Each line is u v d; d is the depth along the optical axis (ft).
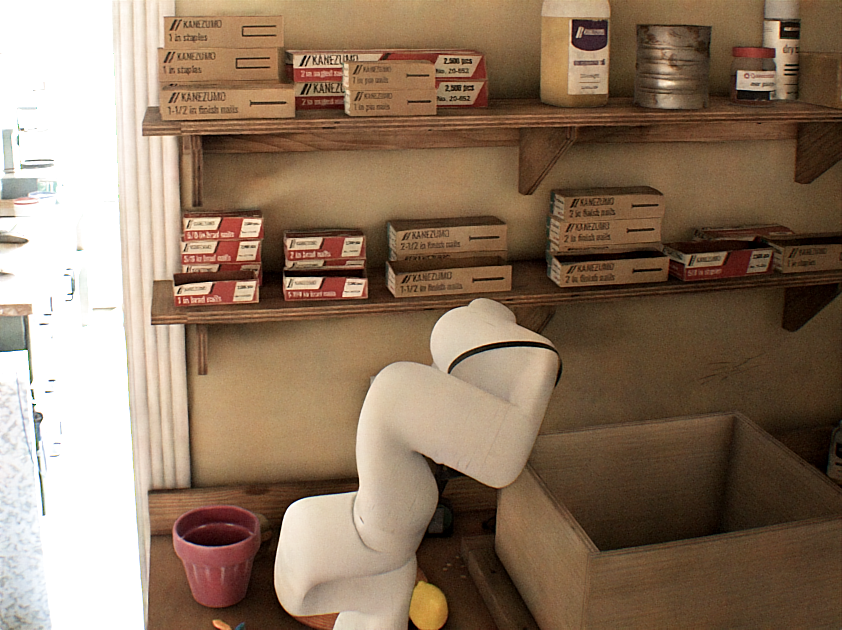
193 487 5.946
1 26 18.832
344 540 3.419
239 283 5.162
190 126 4.719
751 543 4.129
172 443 5.825
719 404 6.398
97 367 16.555
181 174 5.637
